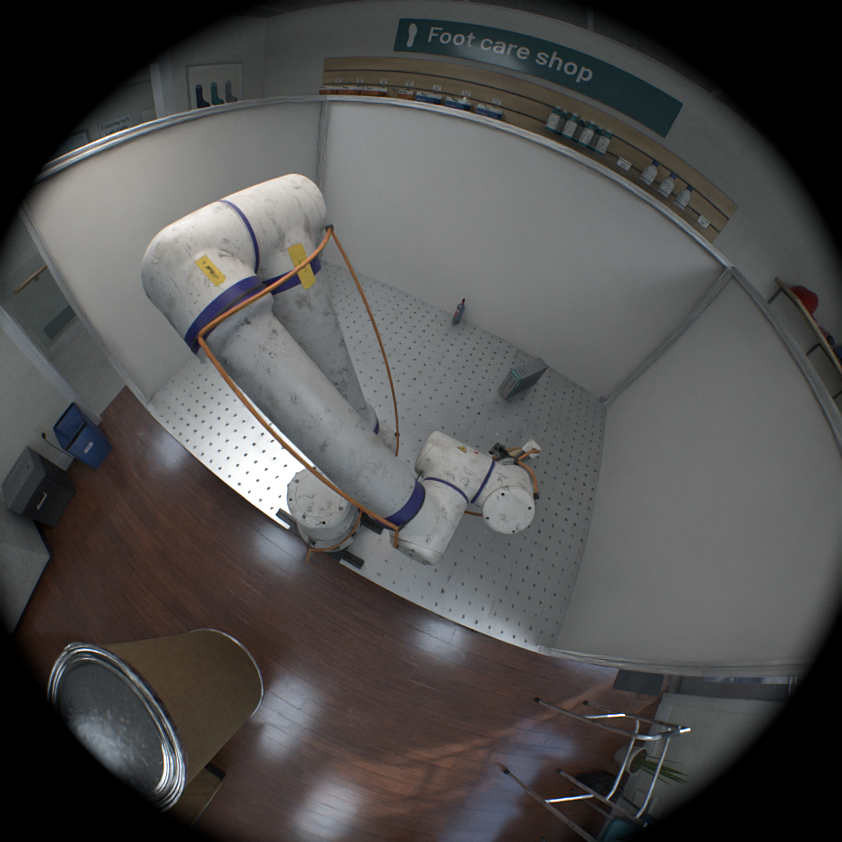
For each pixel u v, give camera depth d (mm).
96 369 1676
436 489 544
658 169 779
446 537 516
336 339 518
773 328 433
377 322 1423
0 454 657
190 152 526
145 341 835
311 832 599
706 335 776
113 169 340
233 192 812
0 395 603
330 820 679
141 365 865
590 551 1007
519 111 889
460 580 928
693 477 654
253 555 1432
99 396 1583
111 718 292
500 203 989
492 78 779
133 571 1158
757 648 220
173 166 512
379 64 844
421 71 843
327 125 899
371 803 796
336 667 1235
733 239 776
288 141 836
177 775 283
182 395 1034
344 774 888
